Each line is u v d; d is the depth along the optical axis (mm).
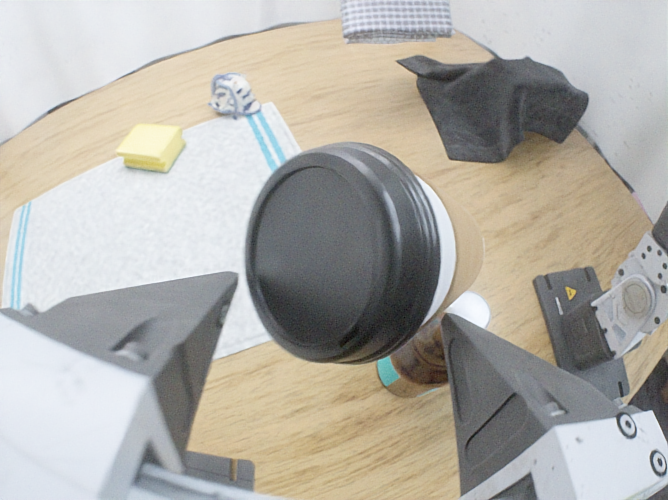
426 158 524
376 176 77
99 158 527
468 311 198
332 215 86
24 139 586
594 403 59
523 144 559
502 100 501
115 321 57
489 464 63
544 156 547
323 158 85
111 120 586
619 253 443
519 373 73
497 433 66
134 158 476
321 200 88
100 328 53
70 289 392
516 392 63
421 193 81
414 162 518
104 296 66
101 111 607
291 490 293
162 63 698
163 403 50
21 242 429
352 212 82
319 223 89
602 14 400
